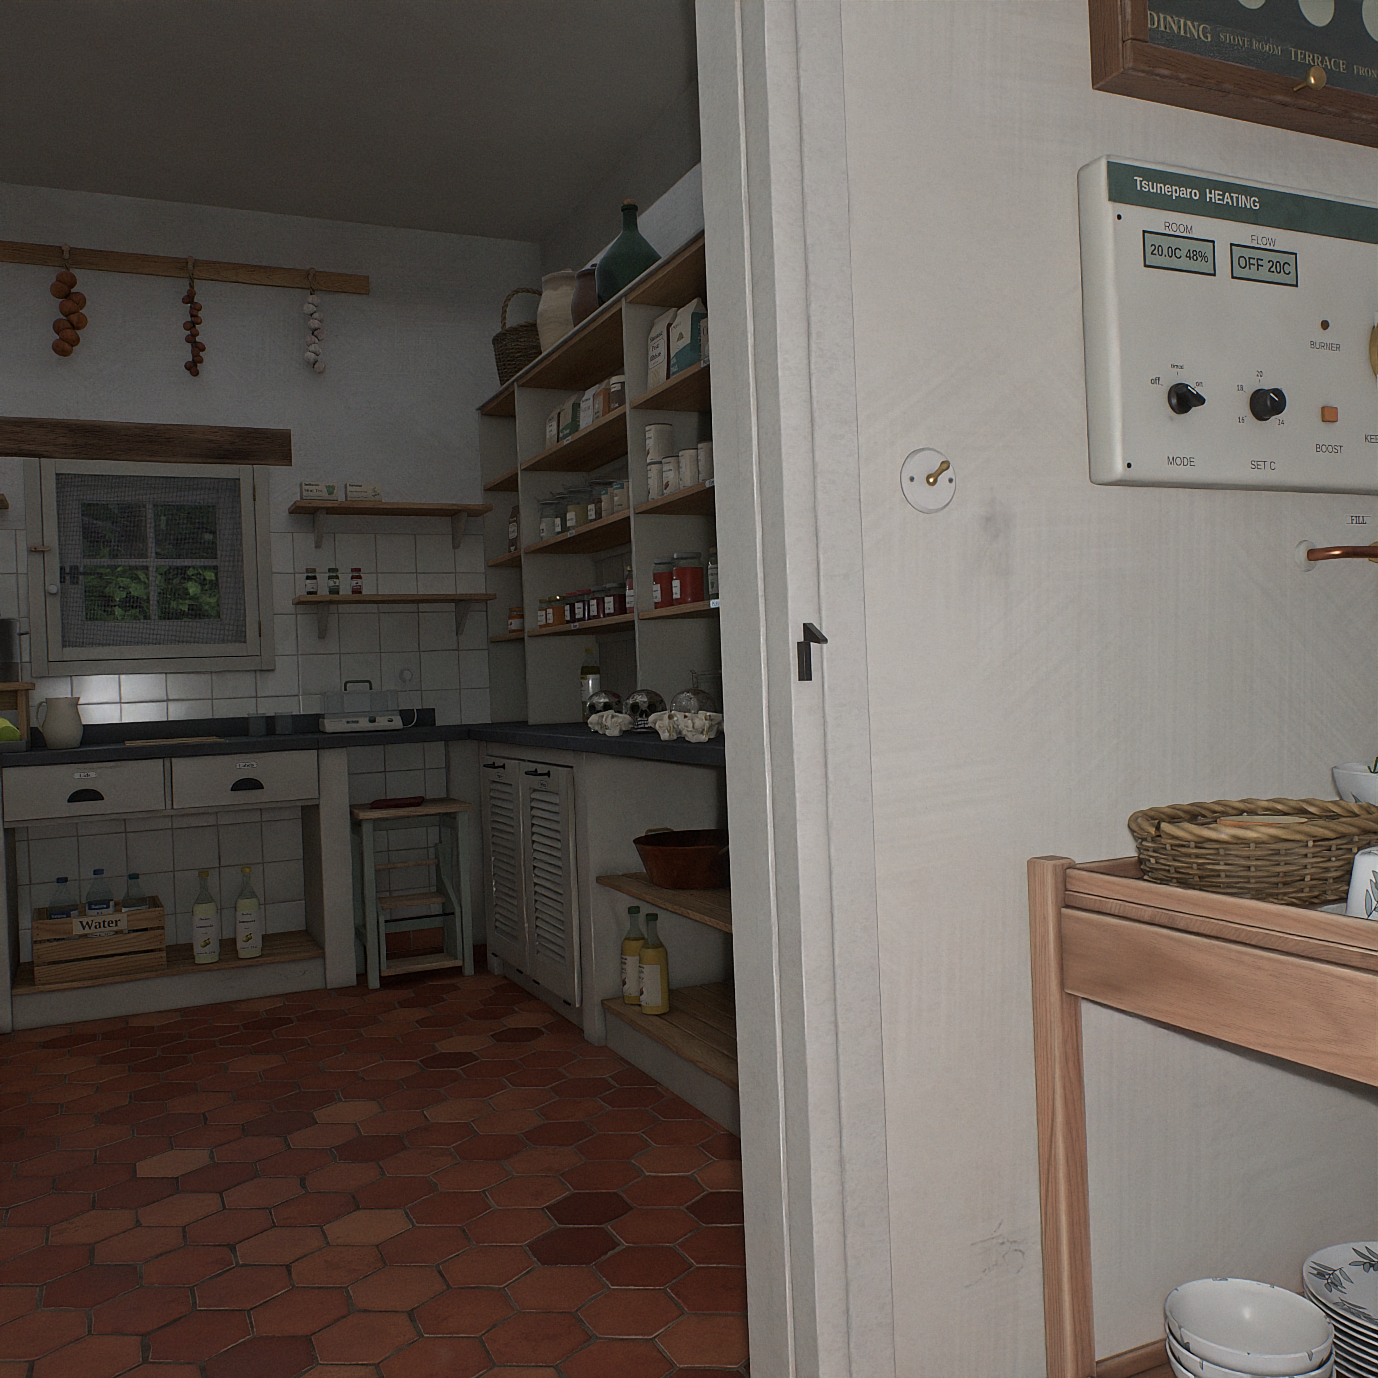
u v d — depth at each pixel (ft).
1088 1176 4.471
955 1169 4.231
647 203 13.492
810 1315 4.033
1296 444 4.741
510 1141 9.090
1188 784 4.702
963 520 4.287
